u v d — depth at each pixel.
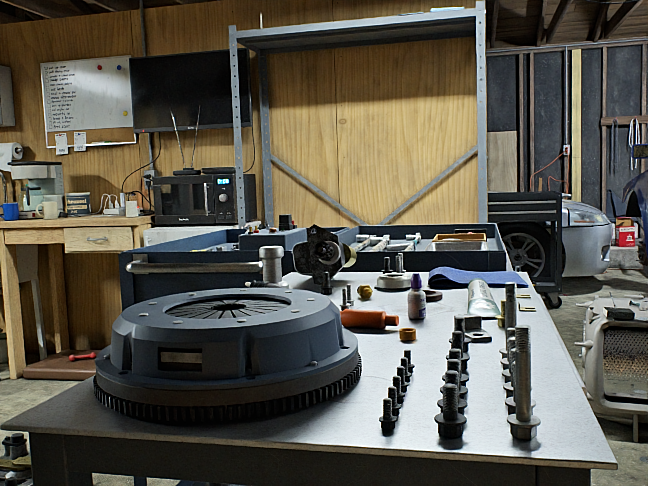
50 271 4.015
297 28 3.097
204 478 0.538
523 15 7.025
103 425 0.551
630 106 7.311
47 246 4.111
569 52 7.400
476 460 0.468
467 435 0.502
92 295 4.072
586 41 7.267
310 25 3.081
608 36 7.049
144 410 0.553
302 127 3.642
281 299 0.705
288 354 0.575
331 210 3.653
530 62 7.427
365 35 3.364
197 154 3.807
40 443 0.573
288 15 3.593
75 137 3.968
